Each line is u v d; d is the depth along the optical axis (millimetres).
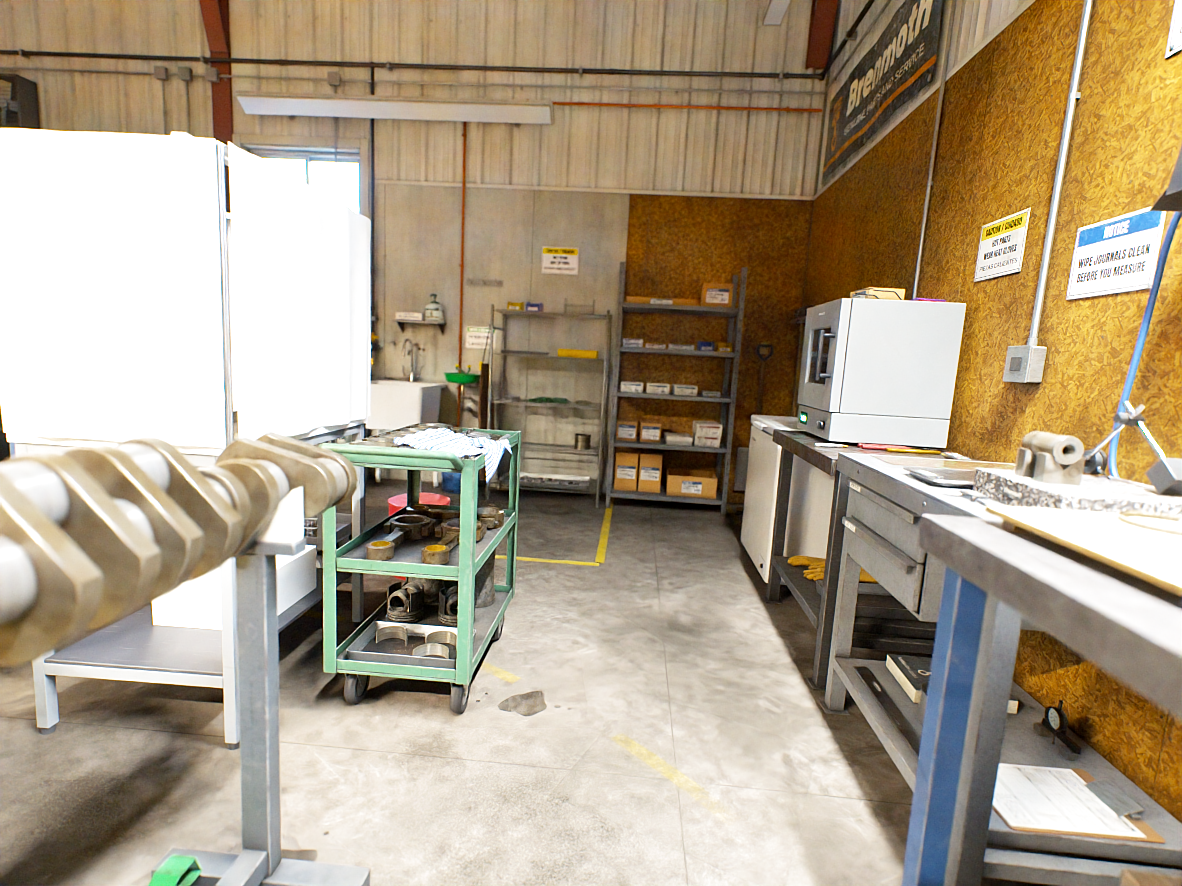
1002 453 2132
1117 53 1734
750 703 2102
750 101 4679
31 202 1507
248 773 1235
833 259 4148
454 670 1835
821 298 4362
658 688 2164
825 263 4323
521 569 3279
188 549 860
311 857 1378
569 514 4474
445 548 1893
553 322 5005
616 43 4693
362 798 1565
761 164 4736
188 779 1602
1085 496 1143
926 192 2794
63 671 1719
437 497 3121
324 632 1844
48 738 1735
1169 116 1547
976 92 2464
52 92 5056
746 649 2500
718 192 4789
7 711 1847
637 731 1908
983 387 2273
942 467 1805
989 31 2433
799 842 1501
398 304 5077
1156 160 1576
